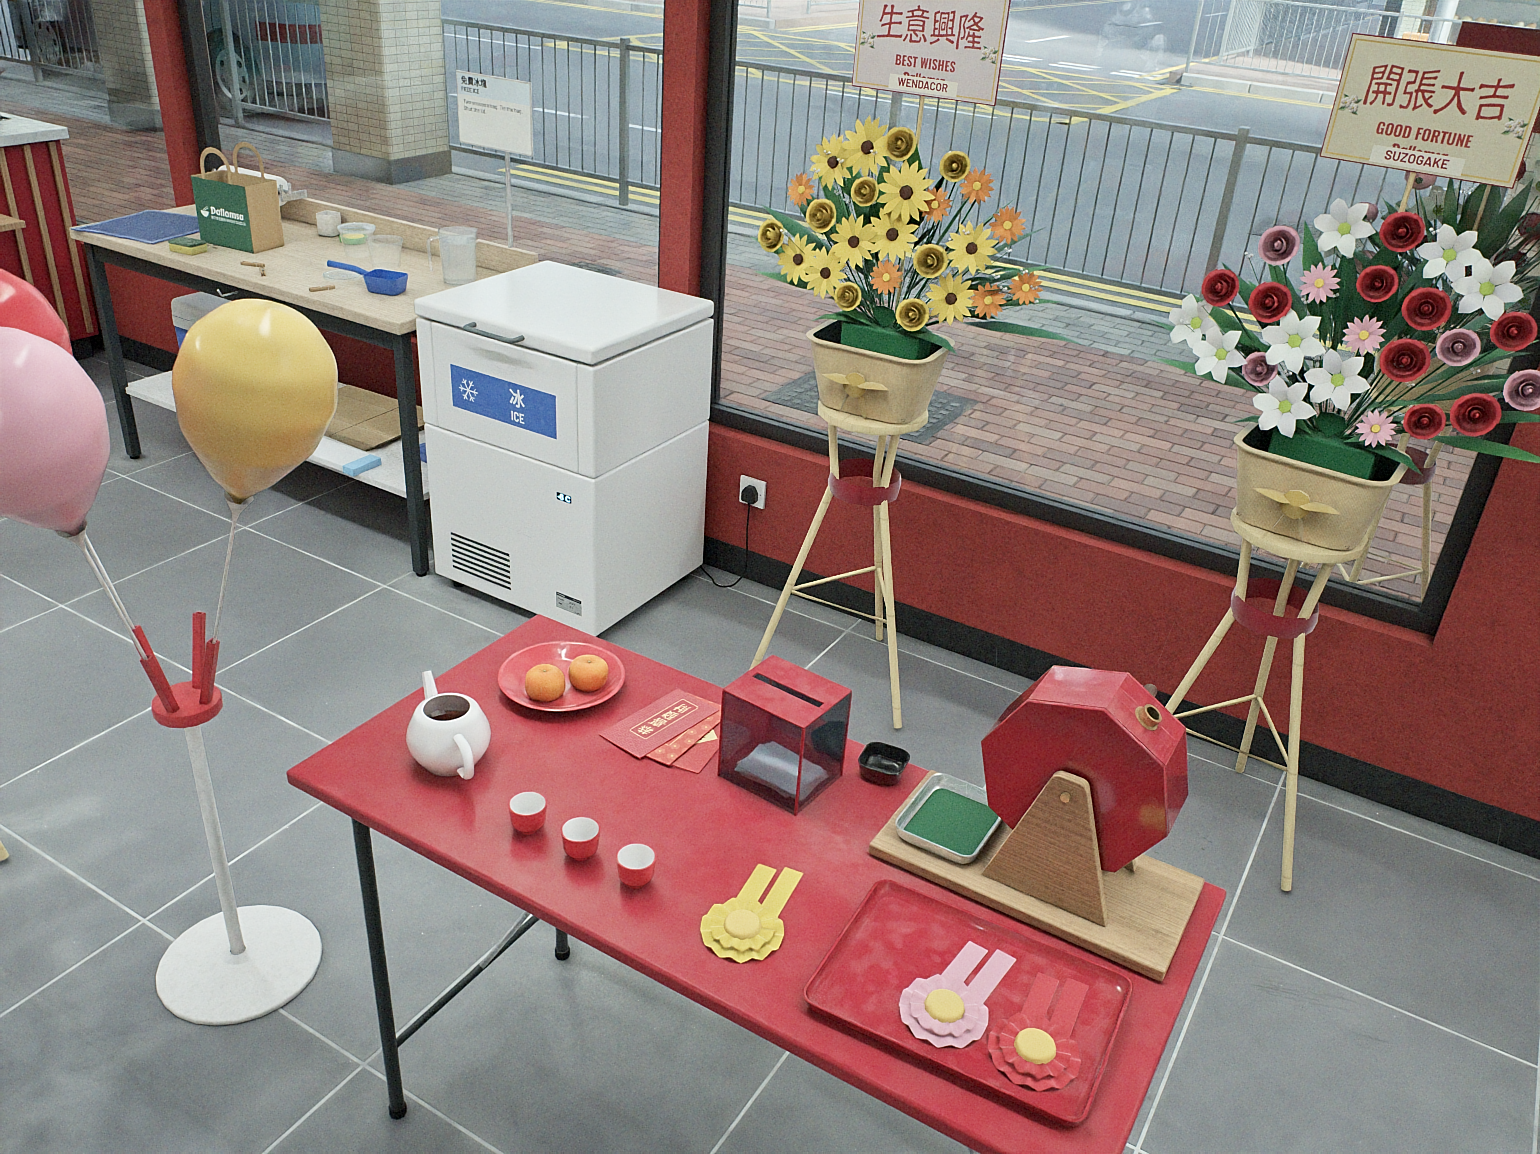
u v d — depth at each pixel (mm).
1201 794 3044
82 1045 2191
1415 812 3021
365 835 1804
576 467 3188
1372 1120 2236
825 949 1521
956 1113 1326
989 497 3361
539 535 3358
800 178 2869
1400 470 2400
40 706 3039
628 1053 2260
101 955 2372
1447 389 3205
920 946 1529
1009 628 3422
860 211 2847
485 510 3431
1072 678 1536
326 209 4048
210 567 3683
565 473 3215
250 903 2518
